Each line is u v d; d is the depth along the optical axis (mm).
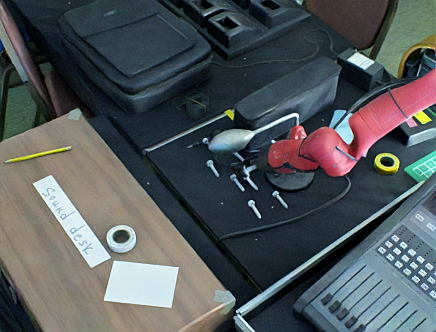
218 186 1843
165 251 1570
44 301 1484
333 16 2597
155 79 1953
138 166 1887
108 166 1738
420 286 1479
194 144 1931
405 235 1546
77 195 1676
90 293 1497
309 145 1430
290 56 2199
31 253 1565
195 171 1877
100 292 1499
